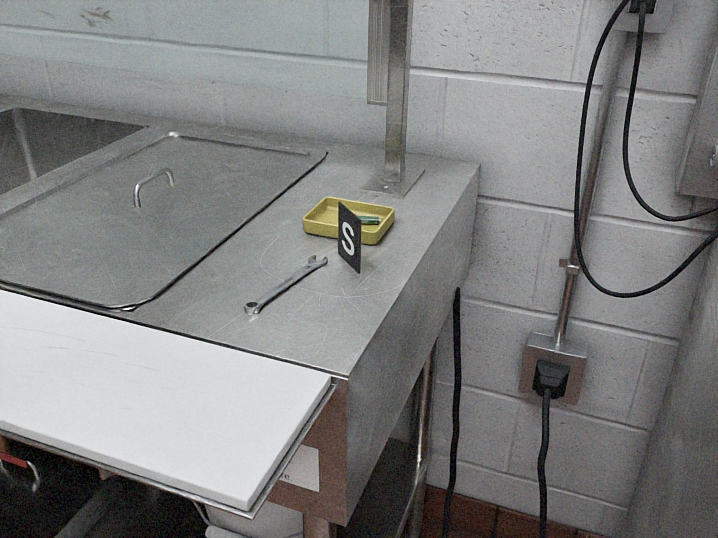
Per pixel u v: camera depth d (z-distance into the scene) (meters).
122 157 1.078
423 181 1.011
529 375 1.203
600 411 1.241
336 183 0.998
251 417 0.557
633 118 0.988
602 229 1.082
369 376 0.678
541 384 1.147
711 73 0.877
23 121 1.320
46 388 0.585
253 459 0.517
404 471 1.318
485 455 1.390
